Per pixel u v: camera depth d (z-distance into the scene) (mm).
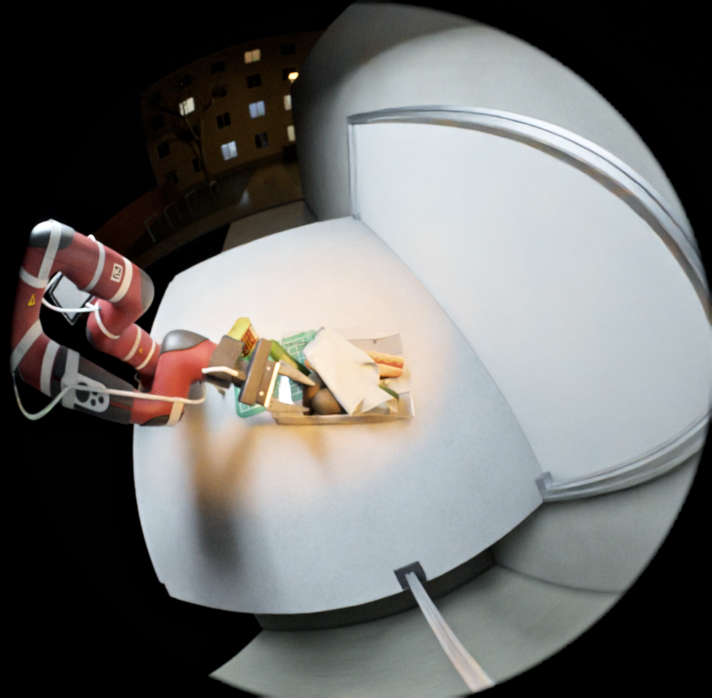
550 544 394
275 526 384
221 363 362
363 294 773
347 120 653
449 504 409
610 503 199
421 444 493
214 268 954
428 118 343
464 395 557
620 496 172
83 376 133
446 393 563
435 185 496
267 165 9453
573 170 140
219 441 492
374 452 487
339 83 633
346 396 463
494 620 290
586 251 203
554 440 372
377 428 519
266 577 302
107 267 185
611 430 209
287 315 727
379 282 809
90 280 149
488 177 325
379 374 564
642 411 135
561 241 246
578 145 87
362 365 552
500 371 538
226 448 483
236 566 306
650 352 118
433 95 315
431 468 460
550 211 237
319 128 1338
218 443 488
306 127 1707
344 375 486
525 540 545
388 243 948
